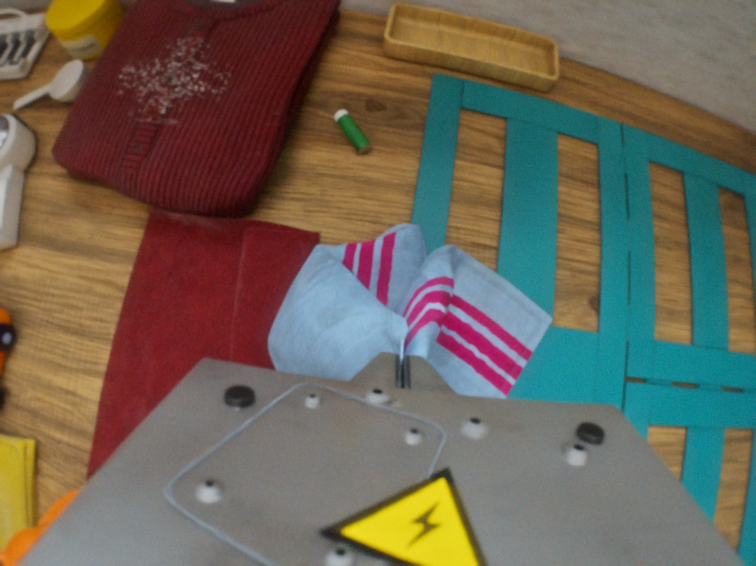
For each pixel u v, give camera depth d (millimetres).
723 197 412
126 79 328
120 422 303
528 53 427
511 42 425
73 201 348
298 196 366
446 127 391
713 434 336
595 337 351
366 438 68
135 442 55
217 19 351
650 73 426
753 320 376
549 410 83
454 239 368
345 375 199
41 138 362
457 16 405
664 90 445
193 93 327
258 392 77
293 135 381
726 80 390
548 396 335
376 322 197
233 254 346
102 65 333
